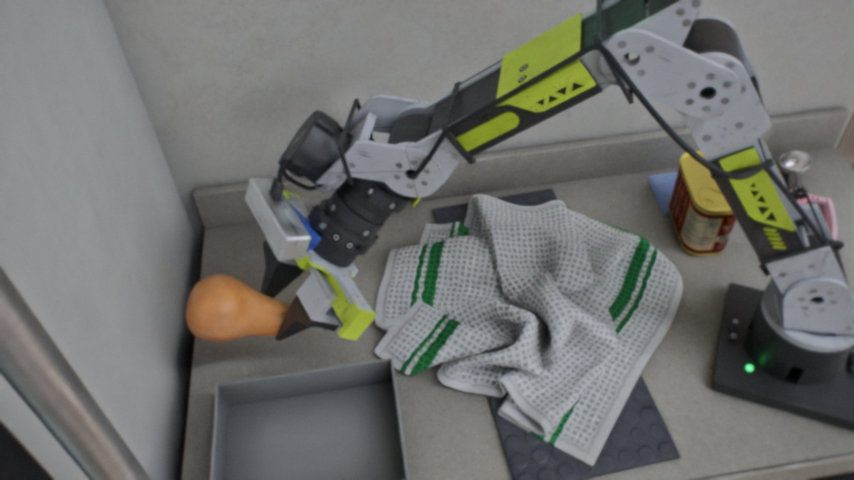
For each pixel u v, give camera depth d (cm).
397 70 84.3
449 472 70.9
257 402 76.6
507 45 84.1
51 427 31.0
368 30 80.0
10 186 49.3
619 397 75.0
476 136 59.2
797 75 93.8
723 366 76.1
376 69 83.7
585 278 82.5
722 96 53.0
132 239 72.5
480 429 74.0
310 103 85.7
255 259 91.2
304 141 64.1
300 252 63.9
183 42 77.8
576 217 92.4
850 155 105.9
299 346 81.8
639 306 83.6
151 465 69.2
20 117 52.1
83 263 59.7
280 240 62.8
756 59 91.0
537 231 86.8
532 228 87.1
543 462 70.8
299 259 69.5
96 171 65.3
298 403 76.3
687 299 84.5
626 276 86.7
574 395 73.9
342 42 80.6
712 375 77.3
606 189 97.8
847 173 98.2
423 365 77.8
